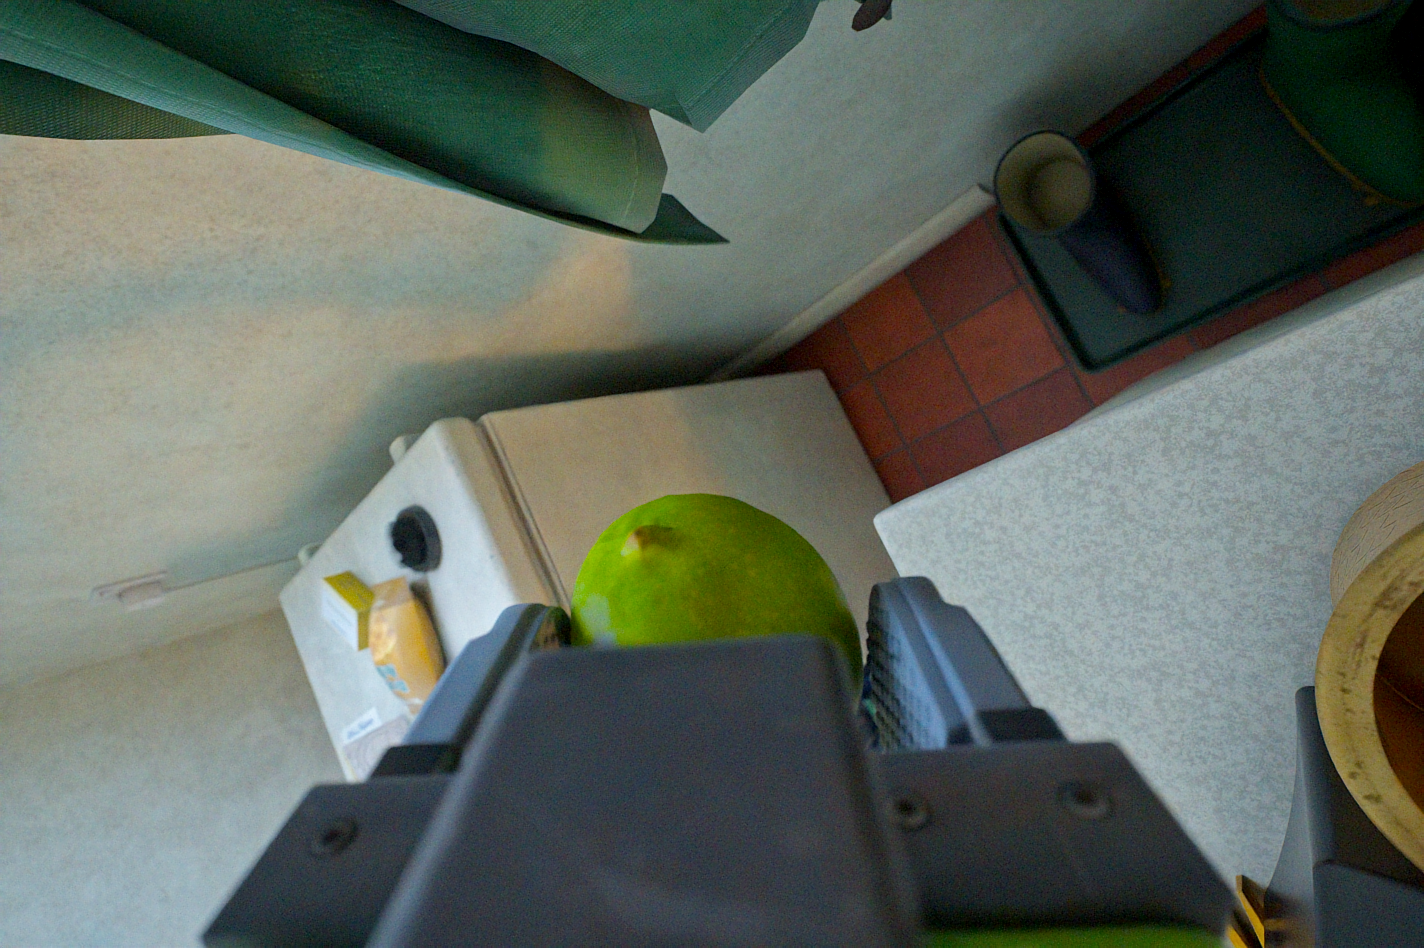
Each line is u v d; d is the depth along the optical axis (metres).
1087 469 0.262
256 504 0.941
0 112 0.170
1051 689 0.287
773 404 1.122
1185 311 0.956
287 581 1.413
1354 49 0.637
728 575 0.120
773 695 0.054
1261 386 0.225
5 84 0.169
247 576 1.250
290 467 0.874
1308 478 0.222
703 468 0.927
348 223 0.504
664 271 0.818
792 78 0.576
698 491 0.900
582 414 0.813
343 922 0.062
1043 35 0.691
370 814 0.074
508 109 0.218
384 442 0.935
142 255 0.447
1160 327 0.978
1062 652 0.281
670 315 0.961
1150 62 0.873
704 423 0.972
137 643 1.350
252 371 0.630
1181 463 0.243
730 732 0.050
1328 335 0.213
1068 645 0.279
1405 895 0.151
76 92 0.182
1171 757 0.263
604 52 0.214
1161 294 0.937
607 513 0.775
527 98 0.222
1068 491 0.268
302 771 1.519
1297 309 0.714
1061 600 0.277
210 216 0.442
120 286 0.464
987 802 0.068
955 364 1.171
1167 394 0.243
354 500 1.111
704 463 0.933
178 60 0.147
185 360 0.571
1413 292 0.200
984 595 0.297
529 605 0.130
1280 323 0.554
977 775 0.071
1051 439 0.271
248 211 0.452
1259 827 0.249
